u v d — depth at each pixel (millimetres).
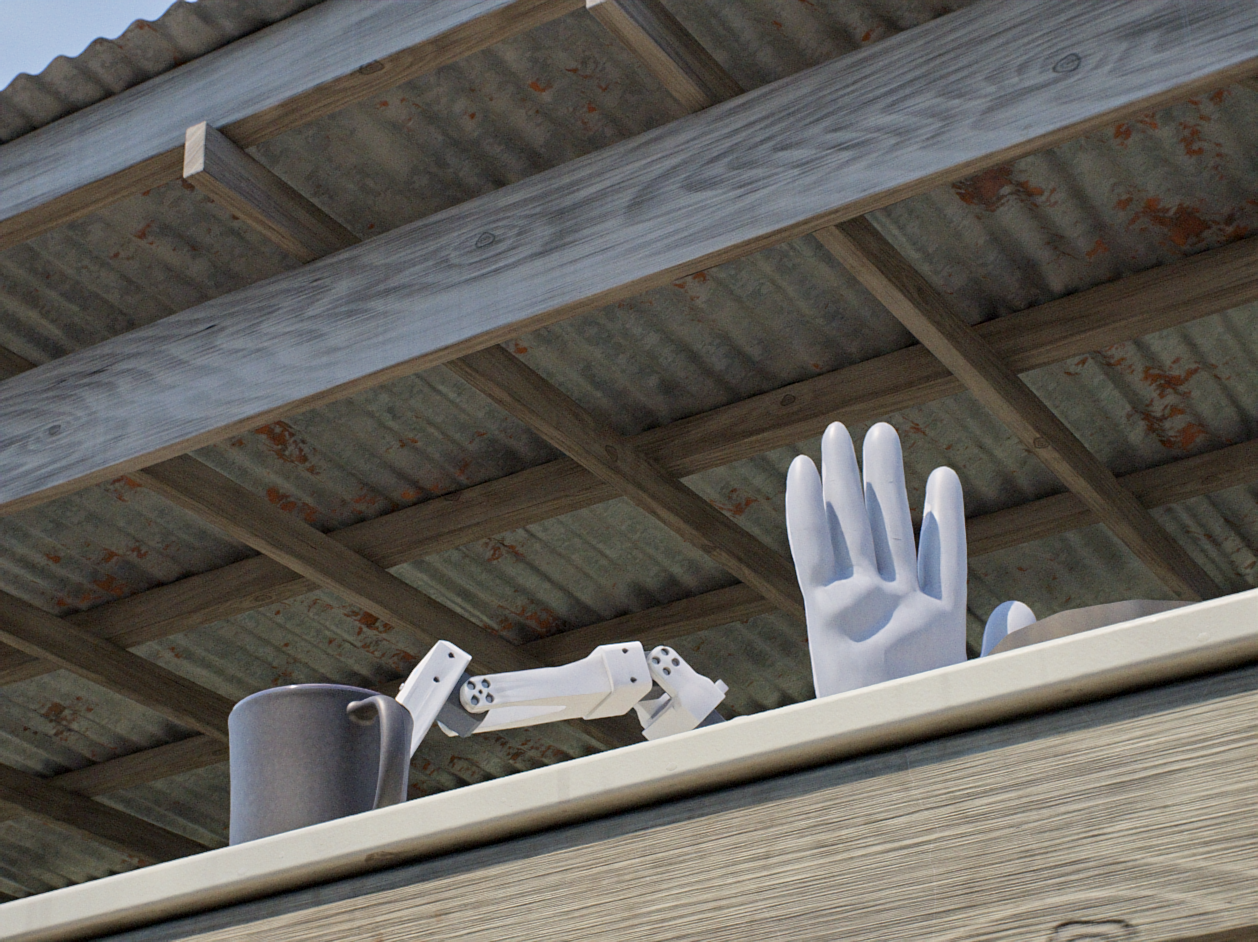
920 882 800
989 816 796
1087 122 2903
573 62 3516
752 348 4184
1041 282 4018
